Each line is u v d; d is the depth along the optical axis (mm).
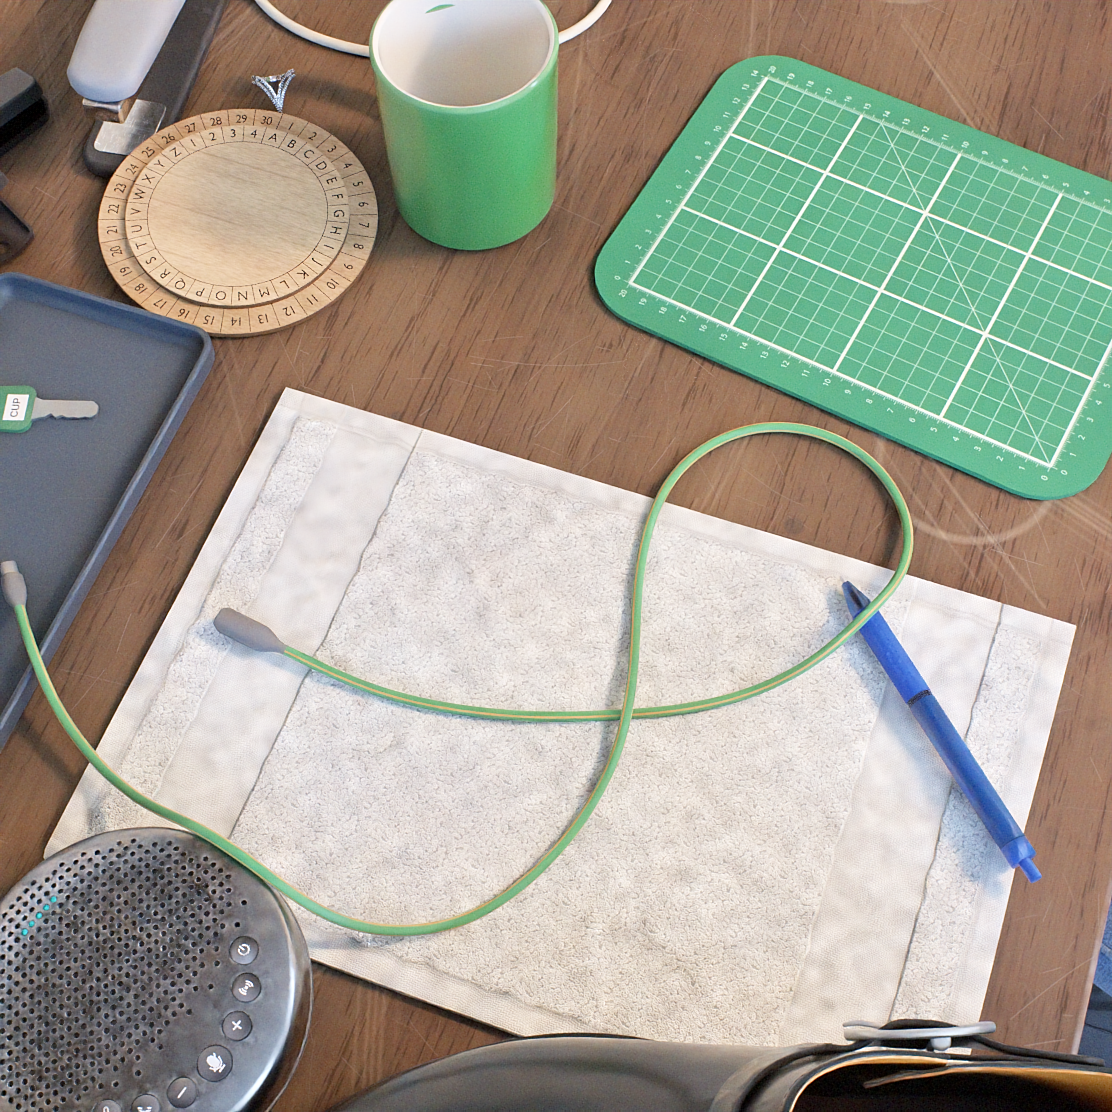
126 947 609
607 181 813
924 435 740
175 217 791
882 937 636
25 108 819
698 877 648
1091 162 814
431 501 728
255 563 715
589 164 818
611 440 745
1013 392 750
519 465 735
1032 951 638
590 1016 625
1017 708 678
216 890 616
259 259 783
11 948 612
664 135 826
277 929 612
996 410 745
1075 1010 627
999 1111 570
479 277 788
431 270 790
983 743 672
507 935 639
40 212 810
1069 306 771
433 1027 628
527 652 694
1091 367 755
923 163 811
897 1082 572
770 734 675
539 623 700
